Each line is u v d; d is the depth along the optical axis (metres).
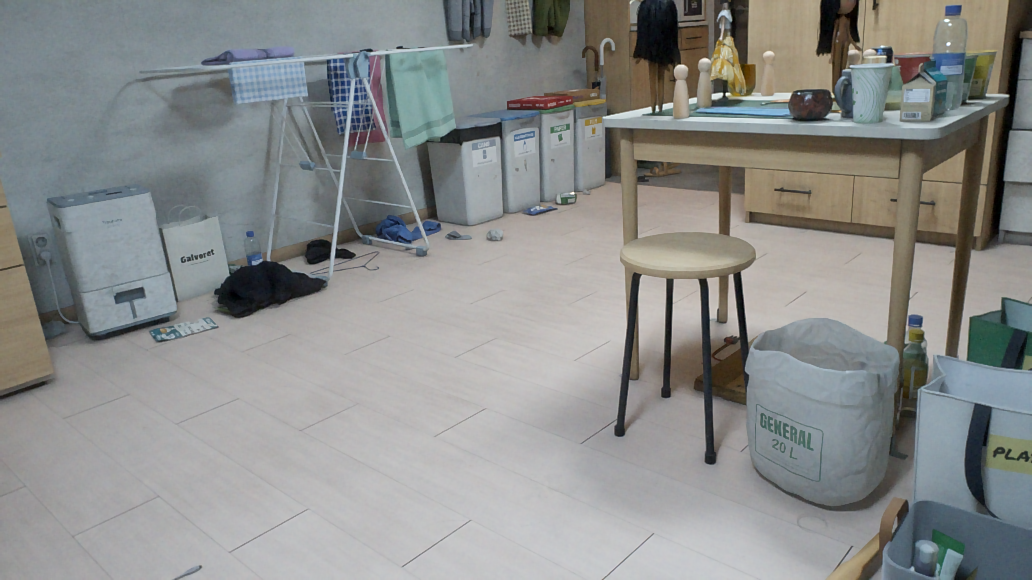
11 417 2.162
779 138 1.657
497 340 2.469
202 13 3.115
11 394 2.316
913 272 2.823
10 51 2.646
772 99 2.058
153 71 2.803
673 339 2.380
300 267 3.437
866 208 3.243
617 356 2.287
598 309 2.676
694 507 1.554
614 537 1.481
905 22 2.947
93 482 1.799
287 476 1.770
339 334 2.613
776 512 1.520
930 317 2.408
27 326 2.272
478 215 3.971
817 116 1.587
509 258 3.350
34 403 2.242
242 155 3.344
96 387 2.323
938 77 1.553
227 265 3.221
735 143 1.729
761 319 2.488
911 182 1.492
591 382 2.132
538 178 4.268
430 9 3.975
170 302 2.812
